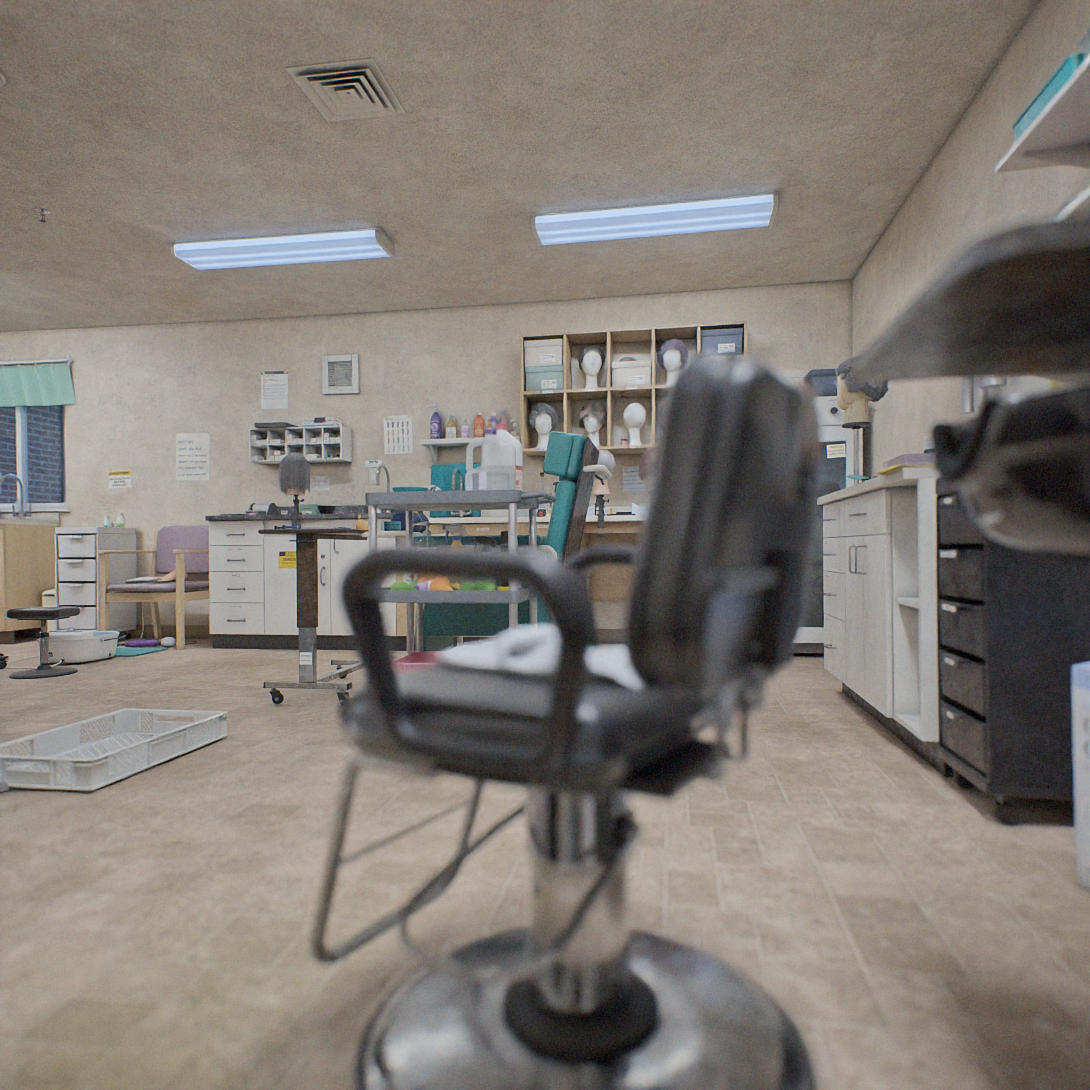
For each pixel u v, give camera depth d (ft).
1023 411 2.675
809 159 11.258
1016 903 4.641
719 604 2.400
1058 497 2.712
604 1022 3.121
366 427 18.167
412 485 17.972
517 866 5.141
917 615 7.986
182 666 14.339
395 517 11.149
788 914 4.470
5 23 8.448
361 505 18.127
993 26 8.569
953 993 3.715
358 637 2.782
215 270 15.458
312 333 18.397
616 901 3.177
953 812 6.187
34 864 5.335
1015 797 6.569
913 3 8.172
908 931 4.290
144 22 8.372
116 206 12.681
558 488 10.214
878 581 8.340
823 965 3.939
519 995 3.314
